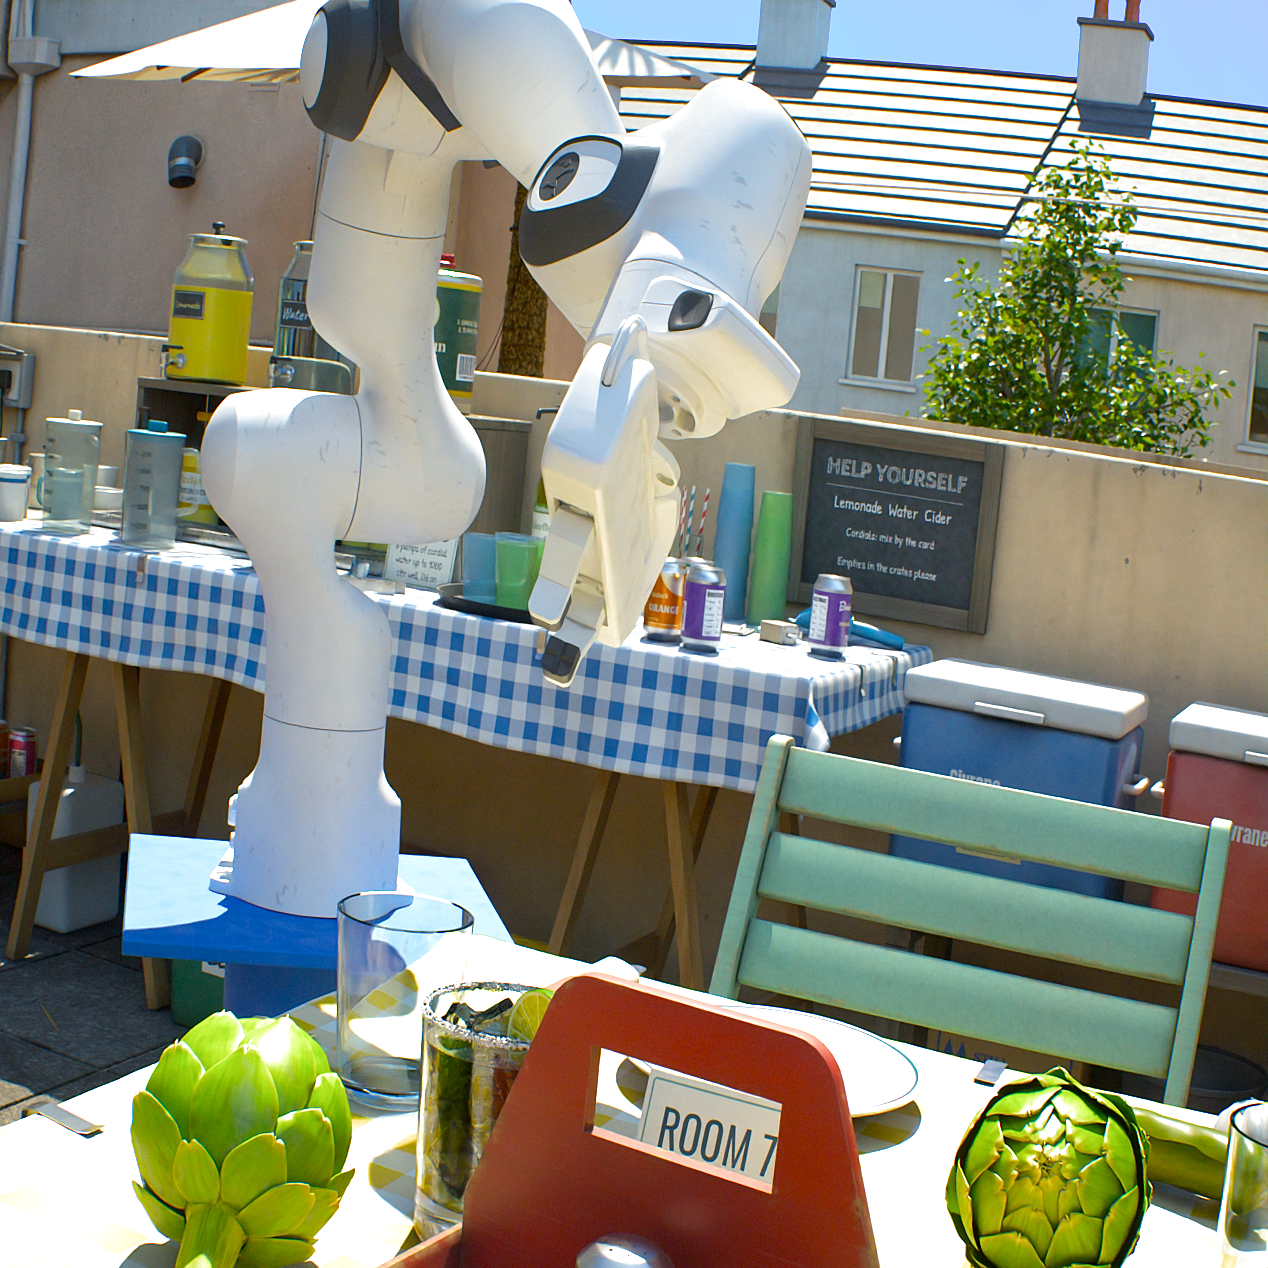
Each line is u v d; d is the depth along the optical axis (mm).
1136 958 1582
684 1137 993
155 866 1721
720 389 1047
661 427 1085
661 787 3820
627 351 969
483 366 9714
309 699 1629
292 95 9618
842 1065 1187
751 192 1065
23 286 10444
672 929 3688
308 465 1594
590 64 1296
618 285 1061
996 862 3124
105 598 3443
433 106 1429
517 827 3959
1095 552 3436
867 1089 1148
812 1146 671
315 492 1601
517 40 1273
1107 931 1598
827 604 3190
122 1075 3212
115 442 4349
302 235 9632
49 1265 798
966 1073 1222
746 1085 683
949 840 1670
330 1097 819
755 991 3761
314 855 1637
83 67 10196
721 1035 687
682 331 1010
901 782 1701
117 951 3866
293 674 1631
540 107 1285
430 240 1570
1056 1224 845
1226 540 3334
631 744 3006
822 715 2937
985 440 3512
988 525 3496
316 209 9581
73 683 3596
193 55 6784
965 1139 905
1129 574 3412
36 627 3499
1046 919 1618
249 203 9760
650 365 978
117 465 4351
